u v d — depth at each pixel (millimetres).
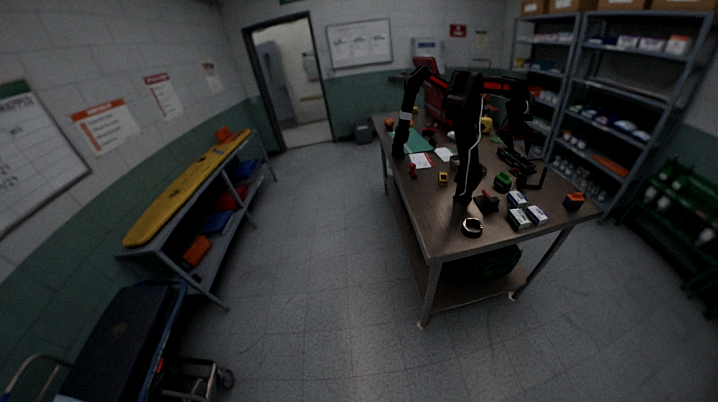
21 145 330
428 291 822
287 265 1615
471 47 2695
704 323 586
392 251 1636
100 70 681
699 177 731
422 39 2424
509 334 1014
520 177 761
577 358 795
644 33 843
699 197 744
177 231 1358
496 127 3533
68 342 423
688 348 550
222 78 2112
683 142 817
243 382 913
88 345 440
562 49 1704
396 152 1005
